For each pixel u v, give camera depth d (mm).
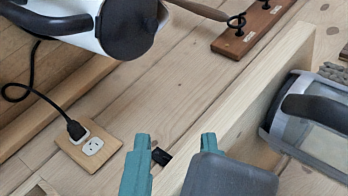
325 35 670
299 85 352
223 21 688
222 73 655
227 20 679
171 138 577
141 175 216
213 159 95
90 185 546
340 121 270
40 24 405
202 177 94
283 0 737
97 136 598
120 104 651
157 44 749
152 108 629
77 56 700
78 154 580
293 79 370
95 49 483
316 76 363
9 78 608
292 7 746
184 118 600
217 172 94
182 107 617
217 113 331
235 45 671
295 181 488
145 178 215
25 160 604
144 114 623
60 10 474
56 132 634
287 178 493
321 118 279
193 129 580
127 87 680
